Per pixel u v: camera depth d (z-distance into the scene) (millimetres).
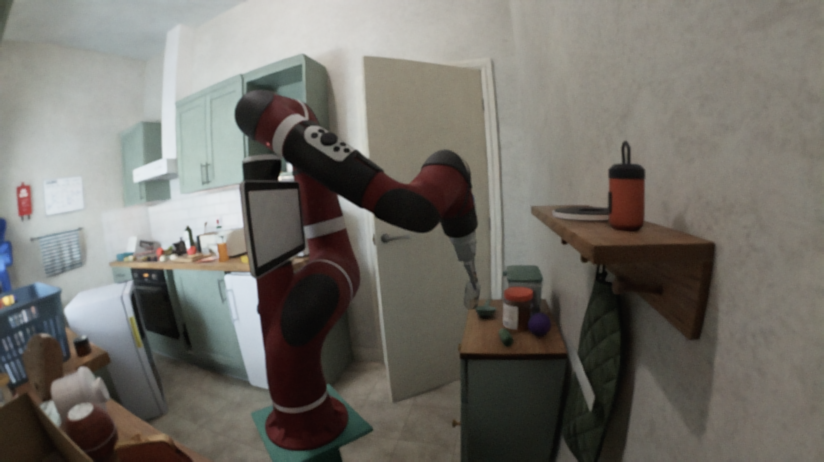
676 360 281
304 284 589
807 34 64
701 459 191
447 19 1784
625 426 393
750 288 168
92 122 1955
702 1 163
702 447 195
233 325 1918
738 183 181
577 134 694
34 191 1427
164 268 1991
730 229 197
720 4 141
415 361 1880
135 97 2415
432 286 1860
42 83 1296
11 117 1059
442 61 1853
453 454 1401
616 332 413
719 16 149
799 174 108
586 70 554
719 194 210
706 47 183
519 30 1433
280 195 607
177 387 1901
